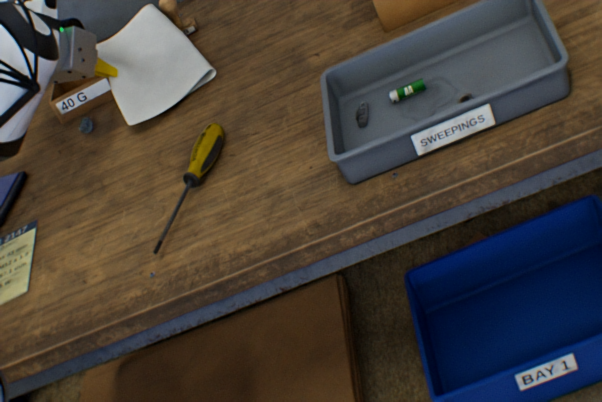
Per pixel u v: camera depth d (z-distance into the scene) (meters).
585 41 1.201
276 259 1.170
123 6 1.844
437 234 2.012
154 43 1.627
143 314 1.210
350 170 1.182
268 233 1.207
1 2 1.289
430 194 1.126
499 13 1.277
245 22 1.646
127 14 1.852
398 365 1.809
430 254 1.980
